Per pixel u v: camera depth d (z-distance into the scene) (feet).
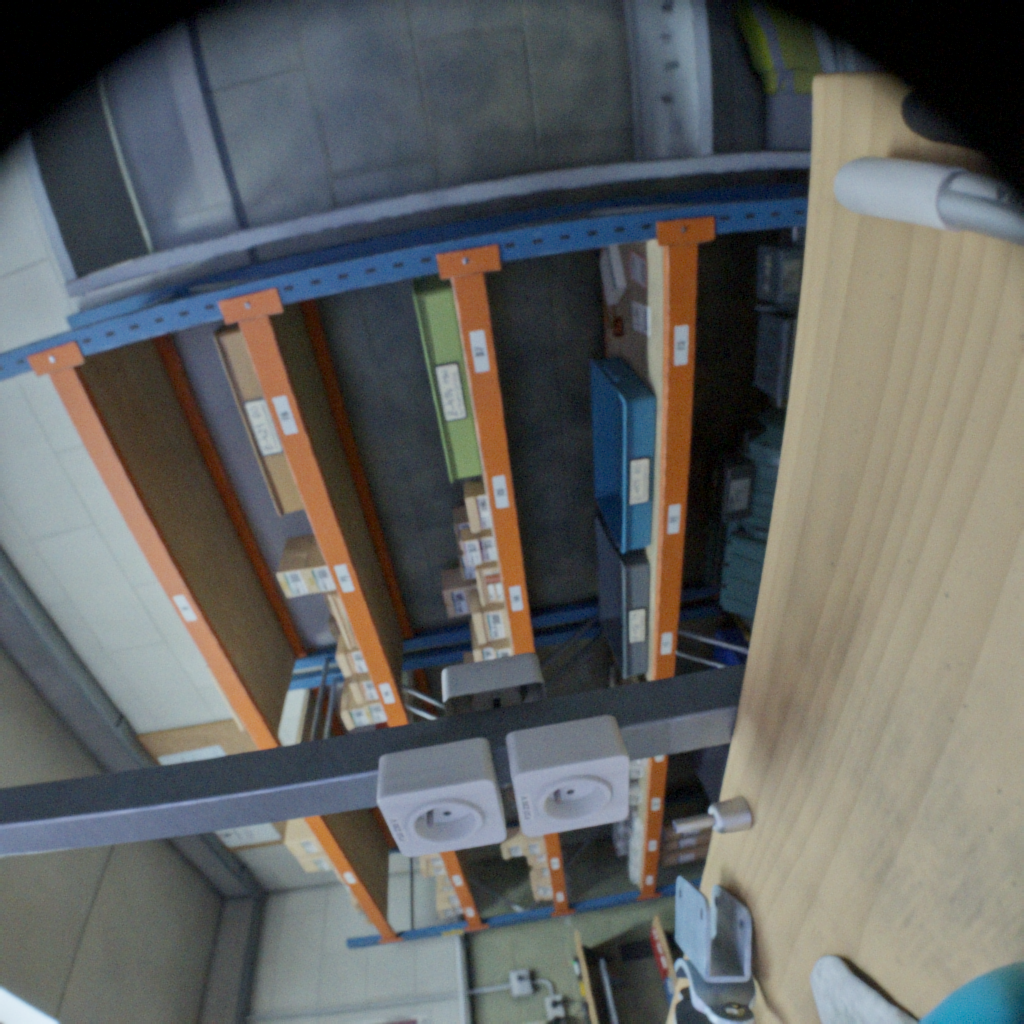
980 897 0.589
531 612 7.048
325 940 9.790
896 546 0.668
